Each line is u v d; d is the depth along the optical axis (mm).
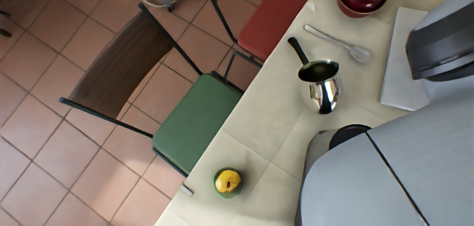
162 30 827
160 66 1580
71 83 1614
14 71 1666
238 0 1612
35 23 1716
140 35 785
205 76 1058
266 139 704
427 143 177
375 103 695
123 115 1549
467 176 160
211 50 1570
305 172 641
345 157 209
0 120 1614
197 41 1588
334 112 700
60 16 1708
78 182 1500
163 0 1559
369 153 197
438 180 165
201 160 710
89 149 1529
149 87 1563
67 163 1525
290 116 709
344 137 498
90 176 1500
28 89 1635
